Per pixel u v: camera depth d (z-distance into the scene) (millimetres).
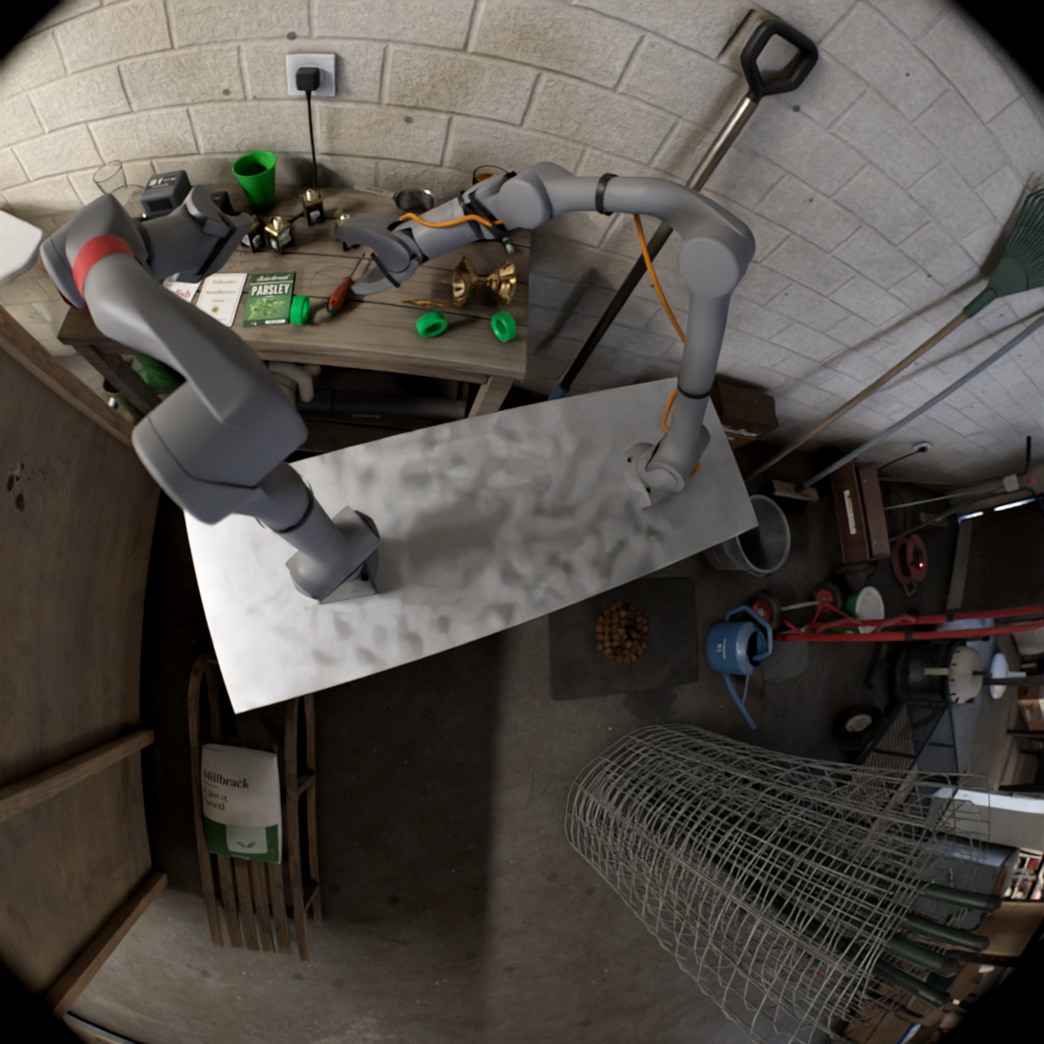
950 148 426
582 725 1453
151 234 293
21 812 474
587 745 1442
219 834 843
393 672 1344
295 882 923
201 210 358
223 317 641
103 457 899
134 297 158
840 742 1607
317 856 1142
